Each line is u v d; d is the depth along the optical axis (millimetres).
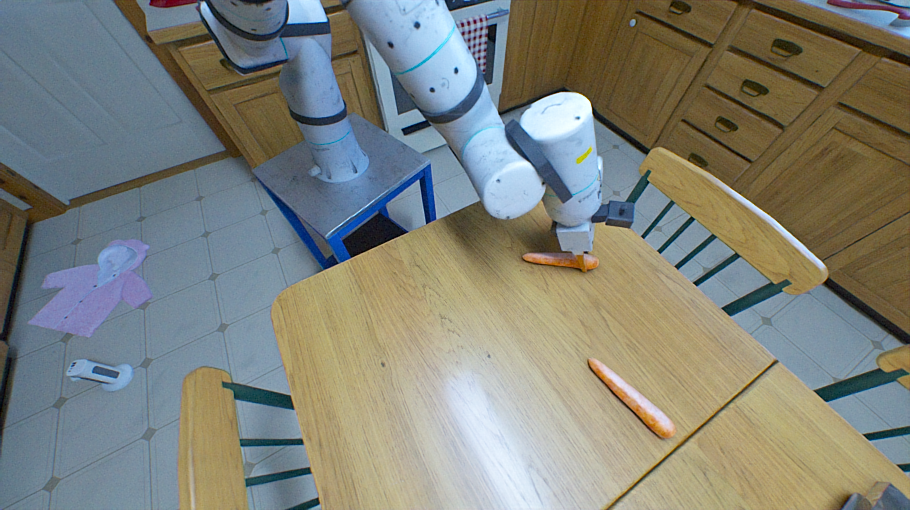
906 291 1248
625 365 615
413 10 361
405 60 399
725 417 565
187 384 458
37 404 1273
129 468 1153
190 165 2037
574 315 672
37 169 1706
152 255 1663
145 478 1137
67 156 1730
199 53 1176
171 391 1296
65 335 1429
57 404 1273
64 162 1741
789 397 582
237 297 1526
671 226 1741
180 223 1780
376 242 1305
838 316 1450
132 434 1213
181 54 1155
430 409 576
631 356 625
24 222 1645
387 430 558
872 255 1292
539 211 831
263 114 1433
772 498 502
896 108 1085
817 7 1126
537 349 634
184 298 1525
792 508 495
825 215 1361
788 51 1247
